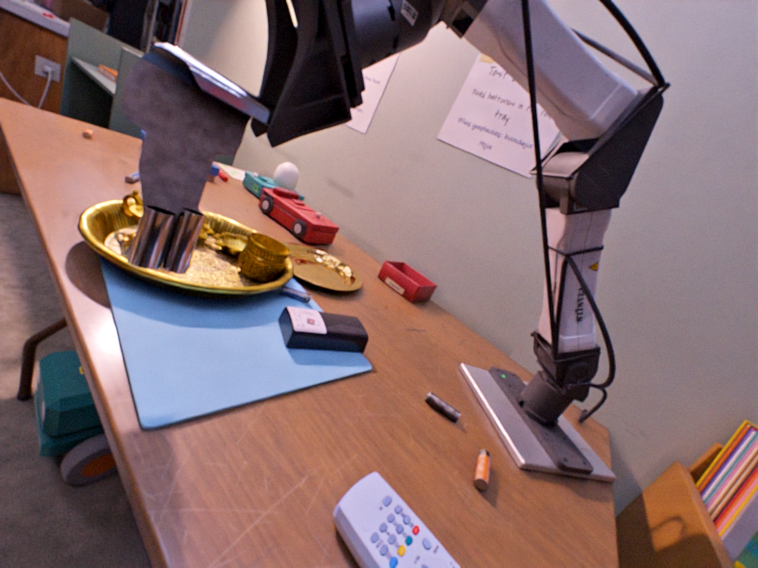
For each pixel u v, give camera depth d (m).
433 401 0.424
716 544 0.392
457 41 0.808
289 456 0.273
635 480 0.607
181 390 0.276
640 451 0.602
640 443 0.602
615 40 0.621
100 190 0.547
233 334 0.370
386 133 0.936
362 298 0.648
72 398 0.713
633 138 0.323
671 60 0.574
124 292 0.350
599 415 0.639
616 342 0.623
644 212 0.597
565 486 0.407
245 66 1.357
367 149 0.978
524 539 0.306
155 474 0.217
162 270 0.416
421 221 0.870
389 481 0.295
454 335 0.697
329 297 0.582
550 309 0.397
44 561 0.647
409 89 0.890
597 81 0.320
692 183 0.559
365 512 0.237
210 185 0.861
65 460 0.731
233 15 1.409
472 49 0.786
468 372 0.542
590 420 0.625
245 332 0.383
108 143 0.786
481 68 0.772
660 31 0.583
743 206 0.524
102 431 0.794
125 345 0.291
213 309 0.394
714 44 0.543
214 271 0.472
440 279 0.839
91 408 0.740
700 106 0.553
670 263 0.576
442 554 0.235
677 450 0.572
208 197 0.767
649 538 0.496
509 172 0.737
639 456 0.603
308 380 0.359
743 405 0.525
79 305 0.313
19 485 0.728
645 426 0.598
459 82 0.806
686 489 0.496
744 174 0.523
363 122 0.984
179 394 0.272
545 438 0.447
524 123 0.716
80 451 0.737
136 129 1.024
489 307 0.765
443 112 0.831
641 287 0.600
